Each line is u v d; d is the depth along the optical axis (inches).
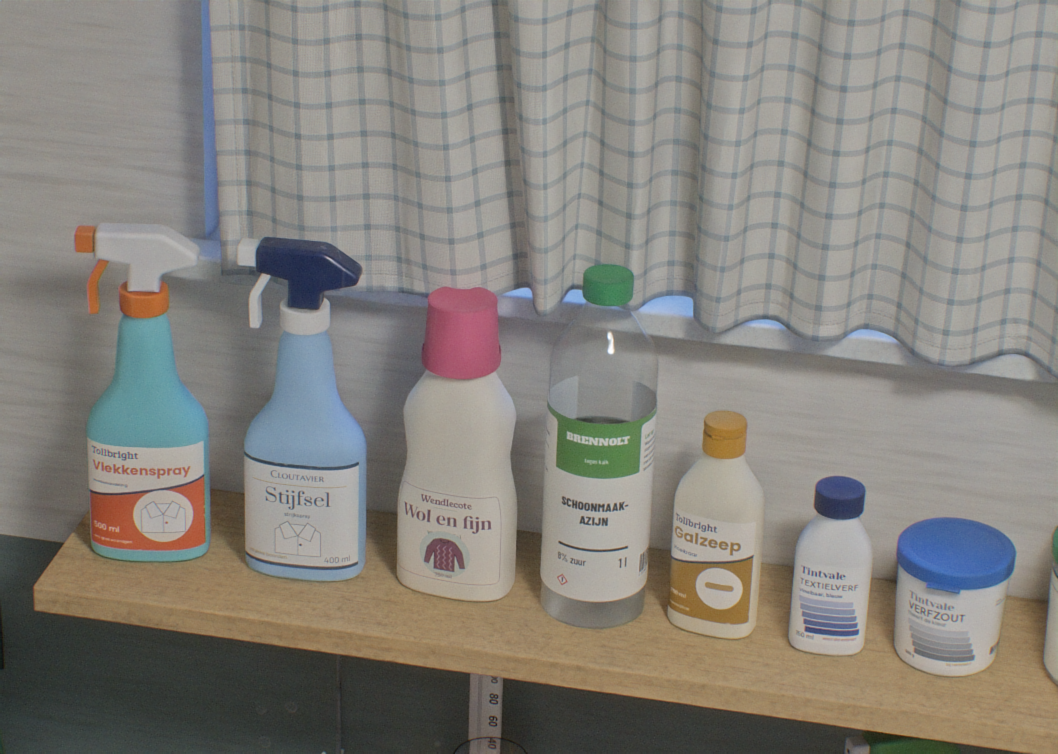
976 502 86.91
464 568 86.11
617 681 83.87
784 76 80.60
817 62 79.59
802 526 88.51
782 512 88.44
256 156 84.73
